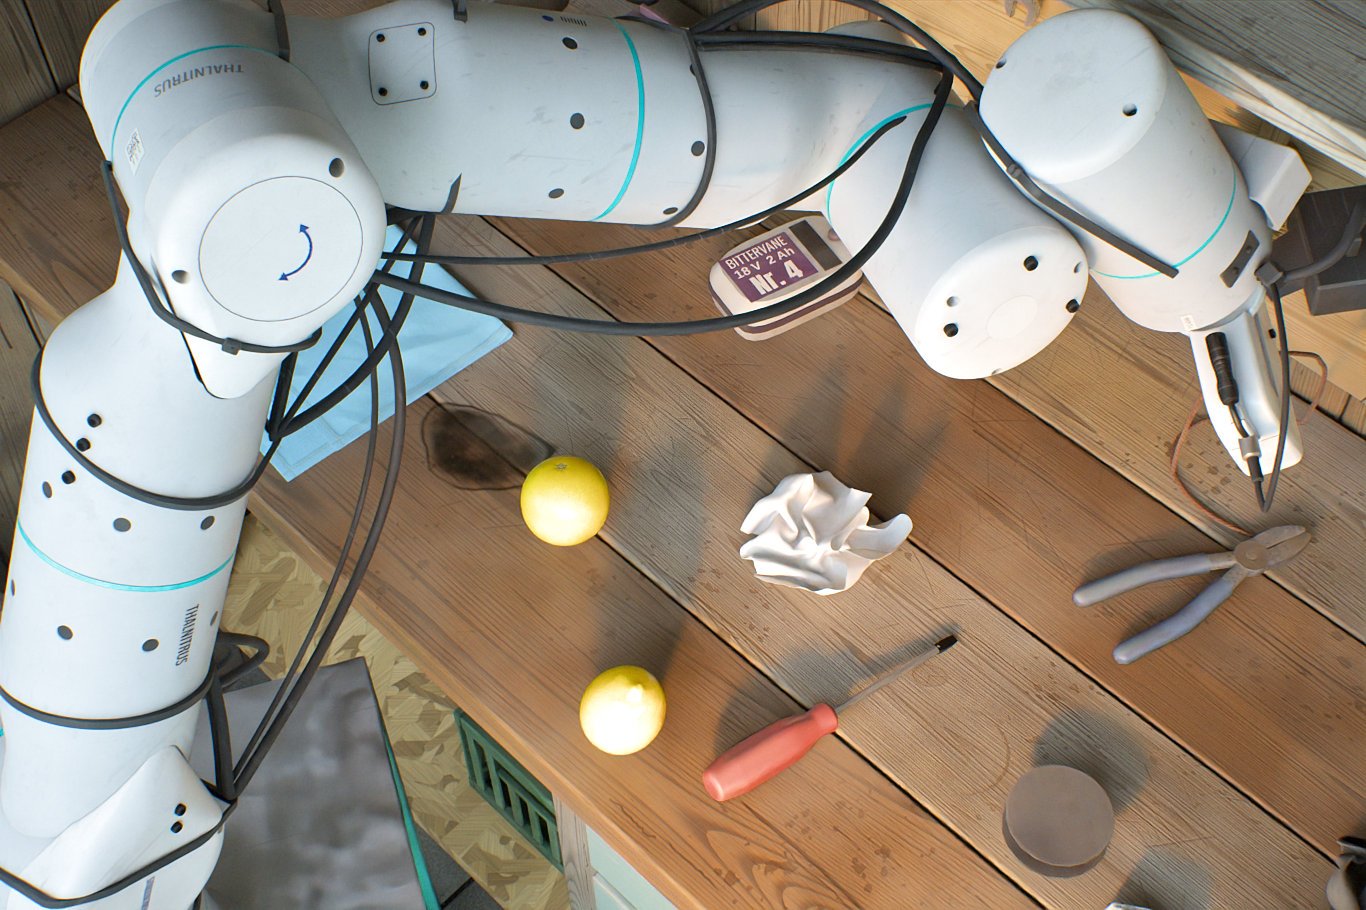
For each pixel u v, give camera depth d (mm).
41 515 854
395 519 1355
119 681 891
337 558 1335
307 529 1350
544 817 1807
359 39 871
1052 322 981
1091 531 1344
